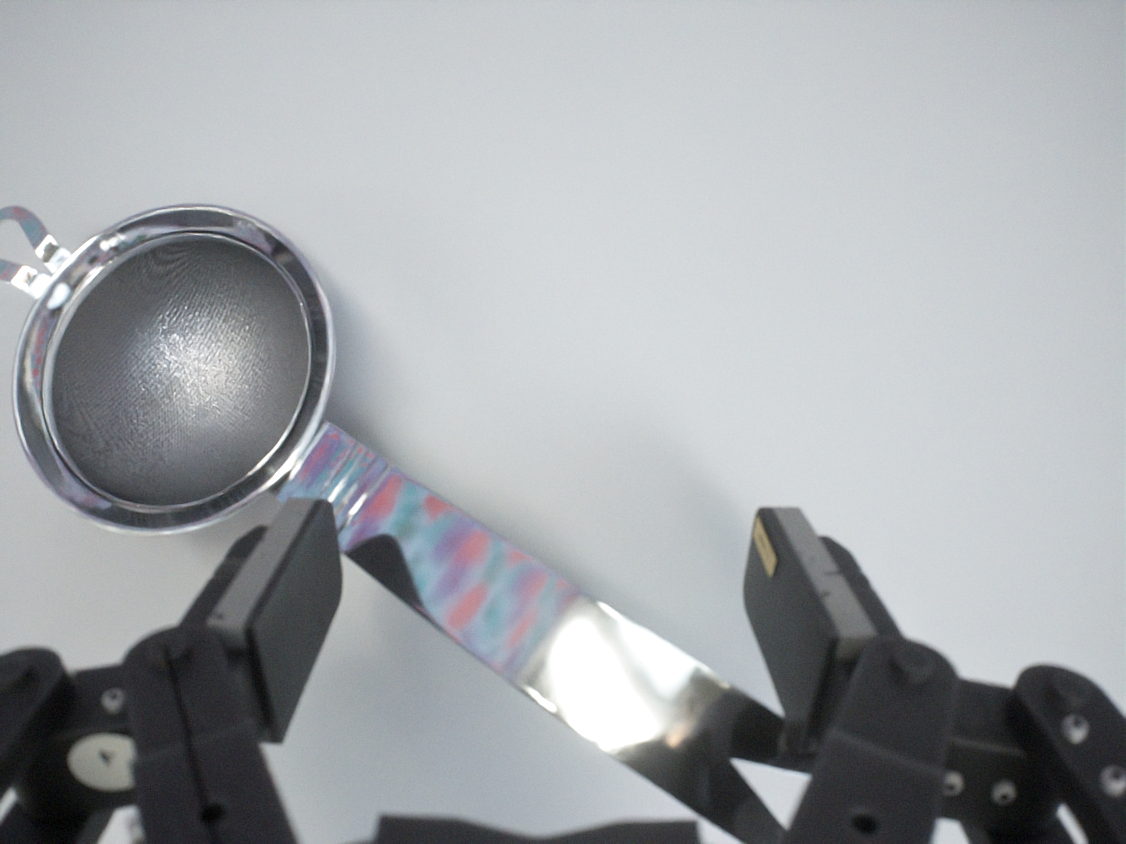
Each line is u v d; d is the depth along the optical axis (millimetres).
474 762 158
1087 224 197
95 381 163
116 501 145
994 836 80
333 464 140
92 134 200
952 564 171
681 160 199
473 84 205
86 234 191
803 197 197
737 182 197
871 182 199
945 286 190
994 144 203
